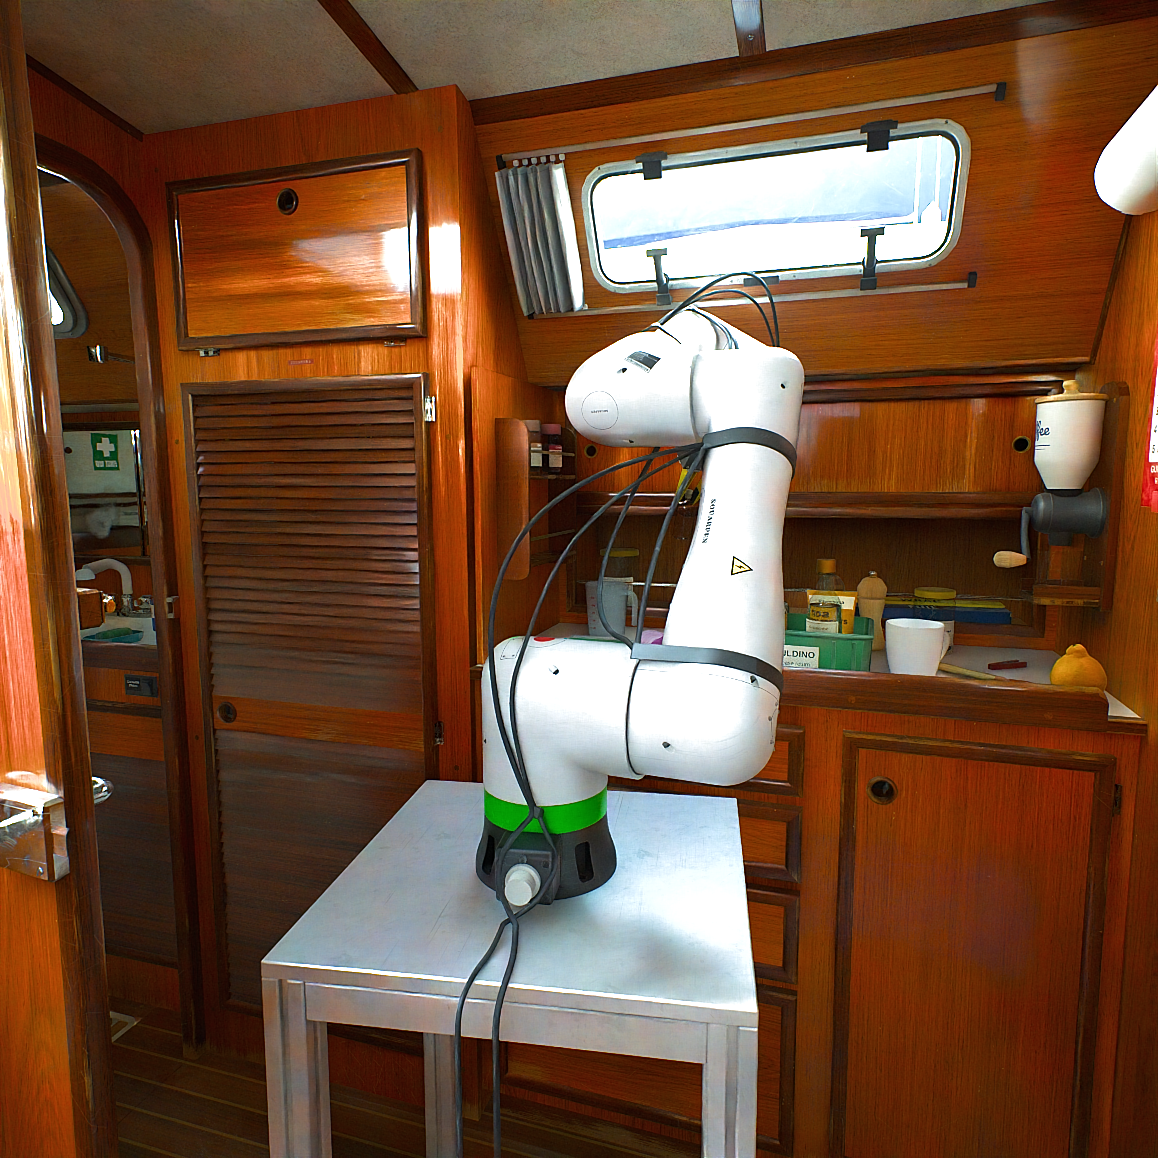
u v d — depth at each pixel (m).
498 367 1.467
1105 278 1.244
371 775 1.466
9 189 0.506
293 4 1.117
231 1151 1.441
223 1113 1.526
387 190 1.313
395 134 1.311
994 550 1.740
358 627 1.434
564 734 0.758
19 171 0.511
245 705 1.536
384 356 1.367
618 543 1.999
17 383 0.525
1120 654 1.150
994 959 1.148
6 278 0.517
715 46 1.167
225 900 1.610
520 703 0.774
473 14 1.121
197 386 1.470
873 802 1.173
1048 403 1.204
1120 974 1.112
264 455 1.457
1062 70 1.103
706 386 0.909
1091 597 1.202
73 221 1.668
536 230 1.353
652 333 1.095
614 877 0.828
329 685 1.477
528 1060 1.411
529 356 1.585
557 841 0.769
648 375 0.926
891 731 1.165
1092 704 1.063
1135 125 0.830
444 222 1.304
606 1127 1.451
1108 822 1.075
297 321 1.396
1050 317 1.297
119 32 1.194
